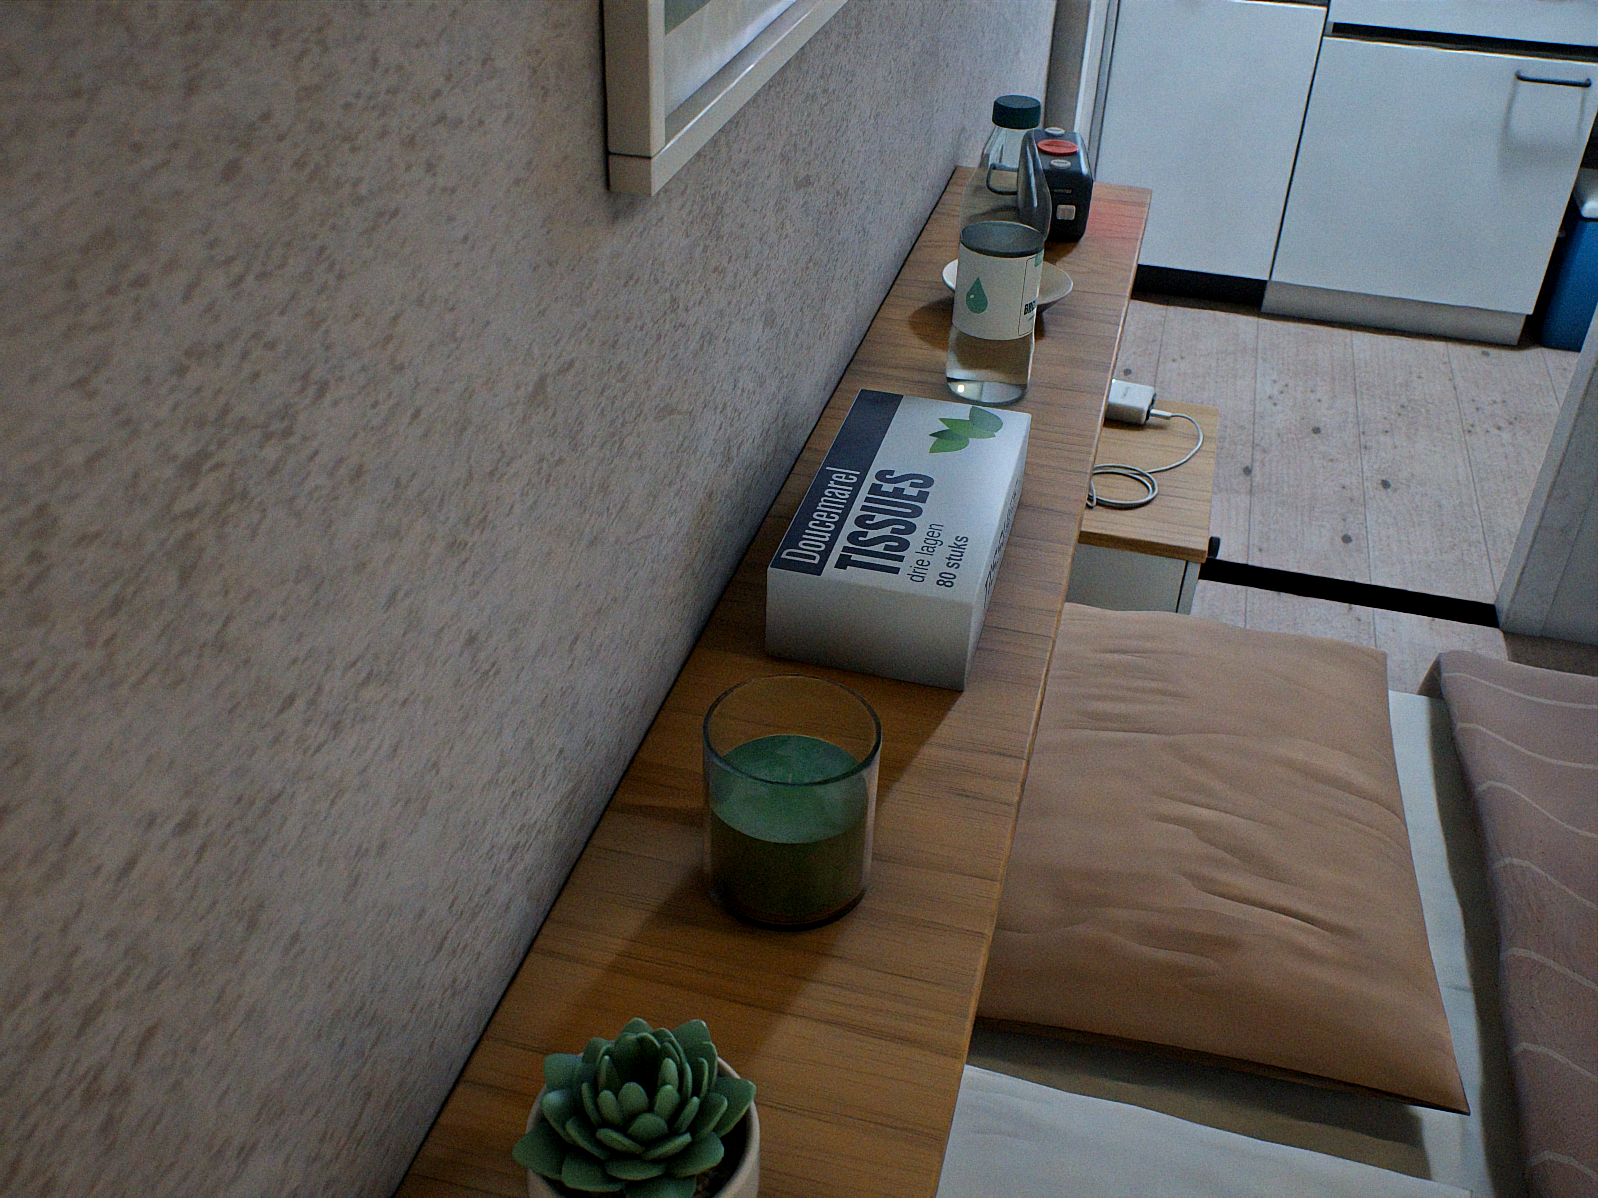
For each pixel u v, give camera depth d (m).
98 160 0.335
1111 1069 1.306
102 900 0.382
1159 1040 1.255
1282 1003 1.241
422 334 0.497
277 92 0.396
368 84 0.439
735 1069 0.647
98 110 0.332
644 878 0.737
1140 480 1.996
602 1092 0.520
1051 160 1.417
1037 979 1.268
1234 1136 1.143
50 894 0.362
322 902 0.497
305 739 0.468
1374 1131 1.256
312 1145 0.521
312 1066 0.510
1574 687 1.694
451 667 0.565
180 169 0.363
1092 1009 1.258
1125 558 1.906
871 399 1.025
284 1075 0.492
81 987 0.380
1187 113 3.588
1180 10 3.473
